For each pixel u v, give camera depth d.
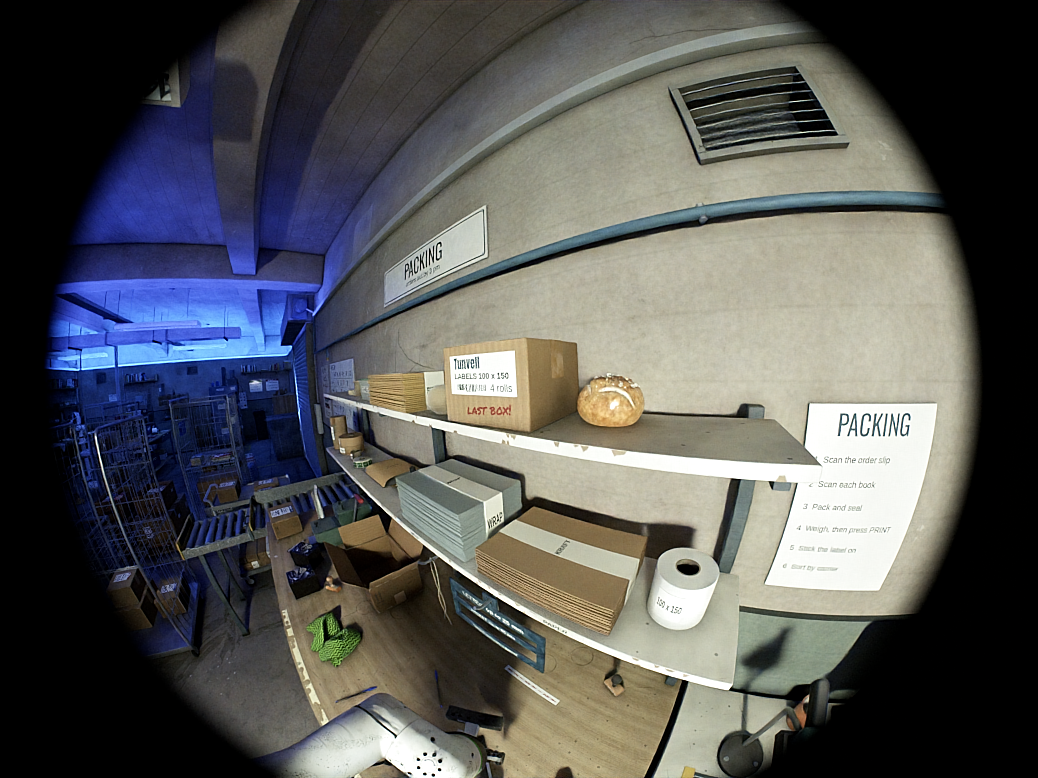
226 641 0.687
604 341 0.575
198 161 0.628
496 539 0.505
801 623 0.249
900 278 0.156
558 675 0.509
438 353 0.986
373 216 1.420
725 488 0.416
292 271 2.192
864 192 0.150
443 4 0.382
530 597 0.388
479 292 0.818
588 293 0.588
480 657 0.589
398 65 0.638
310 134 0.882
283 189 1.238
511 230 0.715
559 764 0.227
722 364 0.418
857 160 0.153
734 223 0.362
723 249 0.387
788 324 0.327
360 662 0.500
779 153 0.261
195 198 0.868
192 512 1.784
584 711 0.375
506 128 0.637
